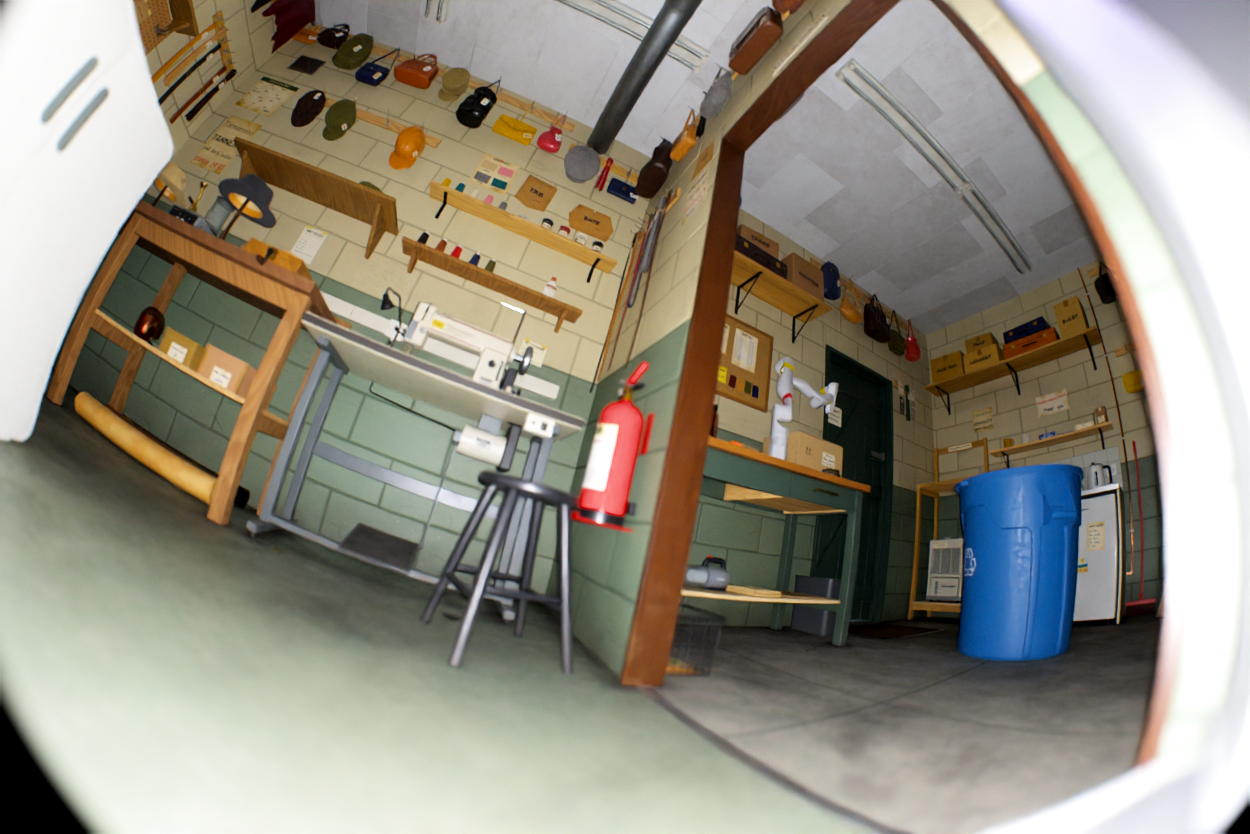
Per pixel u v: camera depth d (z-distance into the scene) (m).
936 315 3.779
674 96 2.427
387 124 2.010
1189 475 0.180
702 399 1.274
